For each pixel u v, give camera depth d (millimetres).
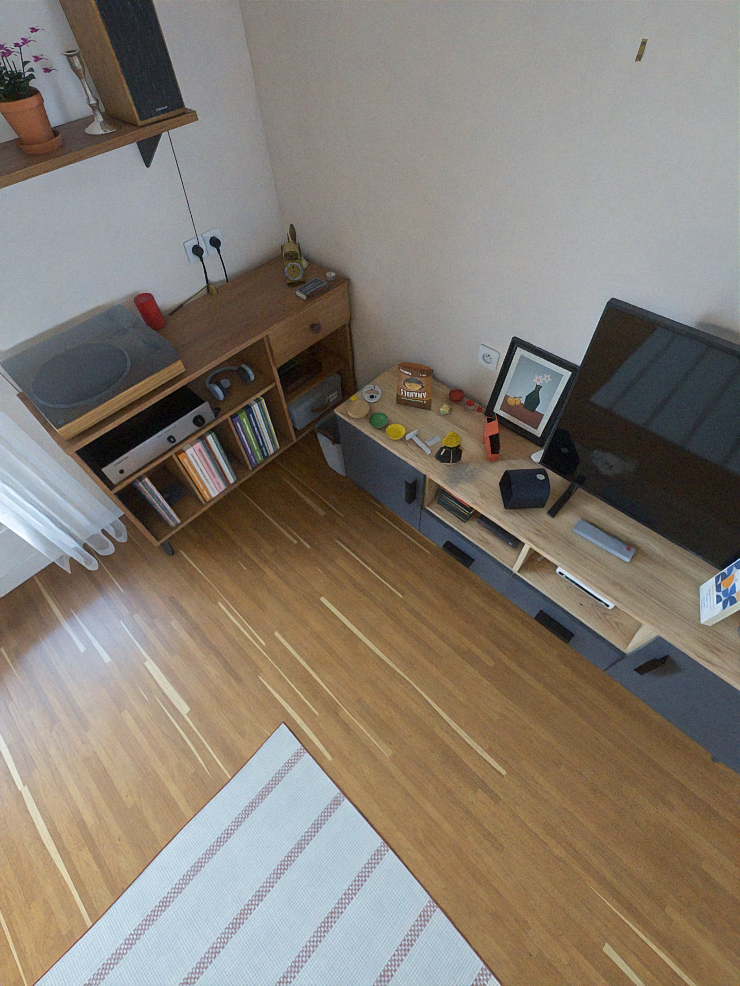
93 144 1128
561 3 865
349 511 2074
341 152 1453
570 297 1216
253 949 1249
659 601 1204
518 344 1415
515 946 1230
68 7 1074
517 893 1292
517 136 1063
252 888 1324
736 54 753
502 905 1279
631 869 1309
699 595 1208
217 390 1734
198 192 1589
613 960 1205
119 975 1233
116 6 1024
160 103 1182
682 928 1233
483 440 1561
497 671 1640
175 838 1403
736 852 1319
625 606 1201
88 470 1436
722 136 824
